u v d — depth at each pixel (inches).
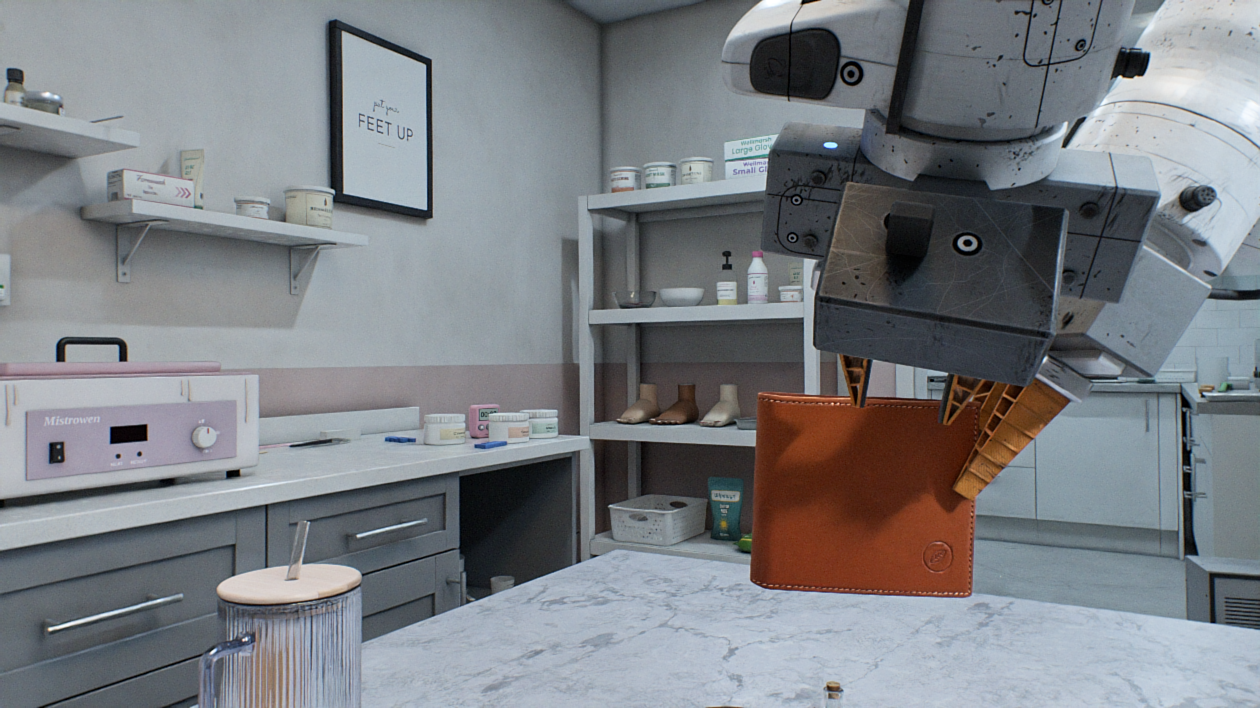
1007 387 17.27
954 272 10.41
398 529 62.43
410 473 64.79
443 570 68.91
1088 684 37.37
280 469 61.77
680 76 125.64
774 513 17.34
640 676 38.19
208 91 76.91
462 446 76.65
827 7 12.26
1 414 46.13
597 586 53.12
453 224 103.43
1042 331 9.88
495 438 79.07
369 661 40.46
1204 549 144.13
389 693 36.59
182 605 50.90
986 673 38.54
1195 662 40.16
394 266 95.29
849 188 11.22
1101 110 17.38
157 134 72.98
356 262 90.75
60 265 66.53
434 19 101.12
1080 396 16.22
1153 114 16.37
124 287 70.51
